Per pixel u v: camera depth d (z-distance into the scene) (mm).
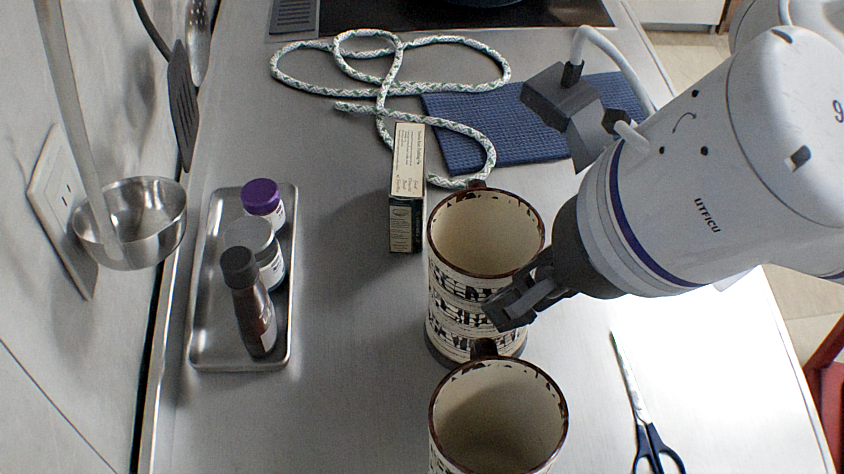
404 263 749
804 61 276
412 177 706
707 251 329
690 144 309
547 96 410
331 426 631
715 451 599
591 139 414
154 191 507
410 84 926
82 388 478
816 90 273
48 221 432
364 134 878
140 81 658
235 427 629
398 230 725
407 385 657
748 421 616
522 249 631
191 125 577
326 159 850
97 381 509
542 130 871
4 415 357
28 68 415
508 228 630
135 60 642
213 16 1010
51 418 420
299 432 627
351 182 825
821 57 282
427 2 1068
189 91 572
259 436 624
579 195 416
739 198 290
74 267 471
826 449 587
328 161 848
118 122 595
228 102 926
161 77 731
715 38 2498
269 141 874
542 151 845
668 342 678
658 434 611
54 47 339
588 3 1070
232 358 673
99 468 487
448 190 814
